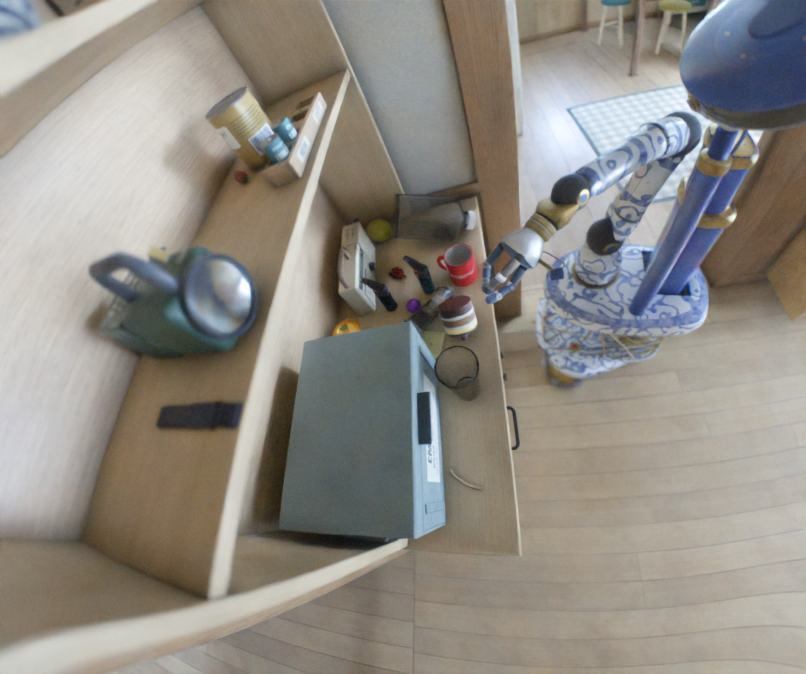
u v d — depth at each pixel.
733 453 1.091
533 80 2.835
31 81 0.136
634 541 1.099
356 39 0.644
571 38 3.048
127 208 0.395
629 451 1.255
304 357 0.652
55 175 0.302
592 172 0.524
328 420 0.561
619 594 1.032
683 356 1.337
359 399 0.559
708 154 0.448
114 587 0.190
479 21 0.596
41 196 0.287
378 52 0.670
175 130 0.477
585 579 1.100
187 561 0.229
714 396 1.214
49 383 0.287
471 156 0.912
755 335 1.242
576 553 1.155
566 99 2.518
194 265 0.269
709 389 1.234
